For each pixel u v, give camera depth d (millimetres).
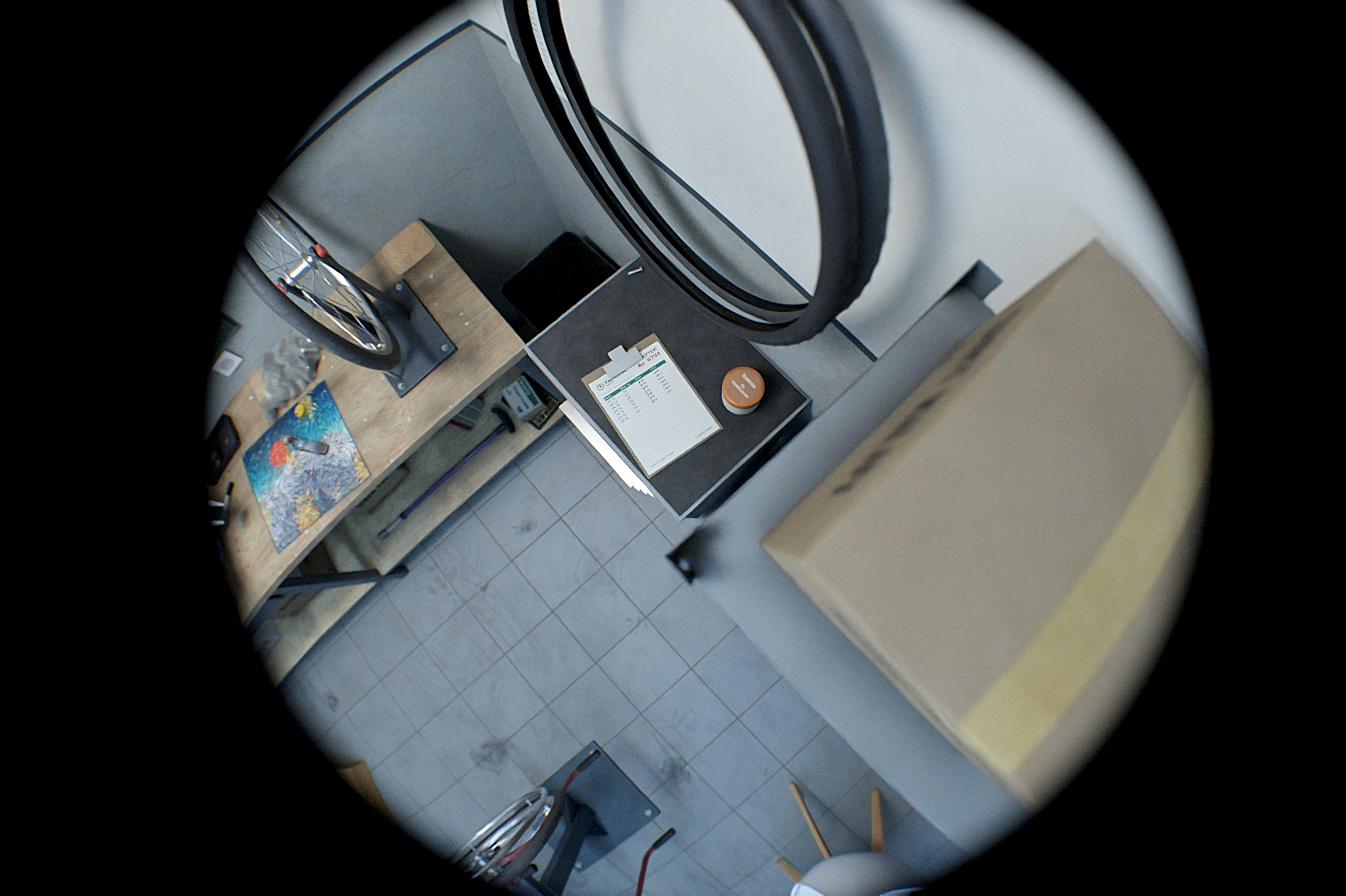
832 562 230
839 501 273
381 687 1845
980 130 343
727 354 1128
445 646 1890
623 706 1846
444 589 1942
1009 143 331
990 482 238
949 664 219
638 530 1999
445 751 1792
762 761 1798
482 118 1232
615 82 730
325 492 1155
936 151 394
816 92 277
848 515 235
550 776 1779
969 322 472
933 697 216
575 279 1854
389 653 1878
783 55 263
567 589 1947
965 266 469
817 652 404
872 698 395
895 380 458
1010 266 421
